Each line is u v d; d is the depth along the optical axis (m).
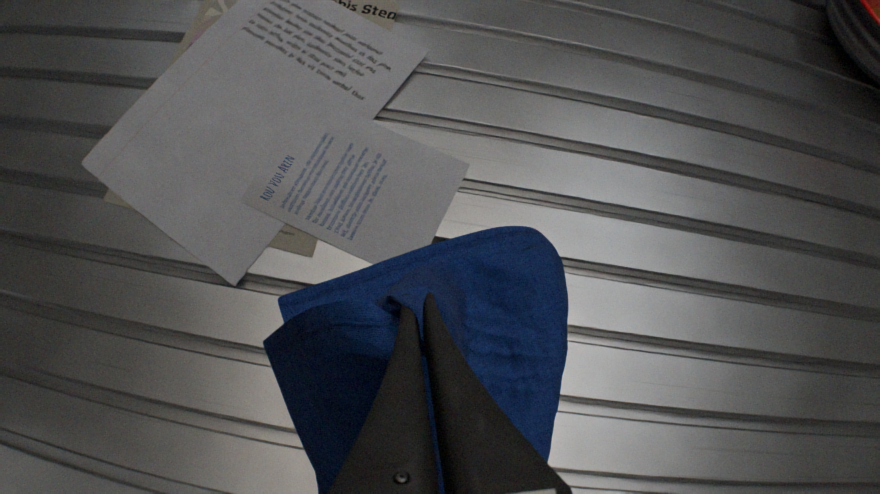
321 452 0.297
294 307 0.385
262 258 0.396
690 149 0.454
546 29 0.482
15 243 0.384
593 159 0.443
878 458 0.381
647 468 0.370
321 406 0.269
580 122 0.453
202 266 0.391
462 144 0.437
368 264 0.401
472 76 0.466
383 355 0.200
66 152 0.410
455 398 0.157
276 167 0.417
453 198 0.422
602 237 0.422
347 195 0.416
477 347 0.381
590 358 0.392
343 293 0.391
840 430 0.399
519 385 0.373
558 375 0.373
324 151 0.424
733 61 0.492
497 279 0.384
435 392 0.165
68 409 0.349
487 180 0.429
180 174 0.410
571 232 0.421
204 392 0.363
